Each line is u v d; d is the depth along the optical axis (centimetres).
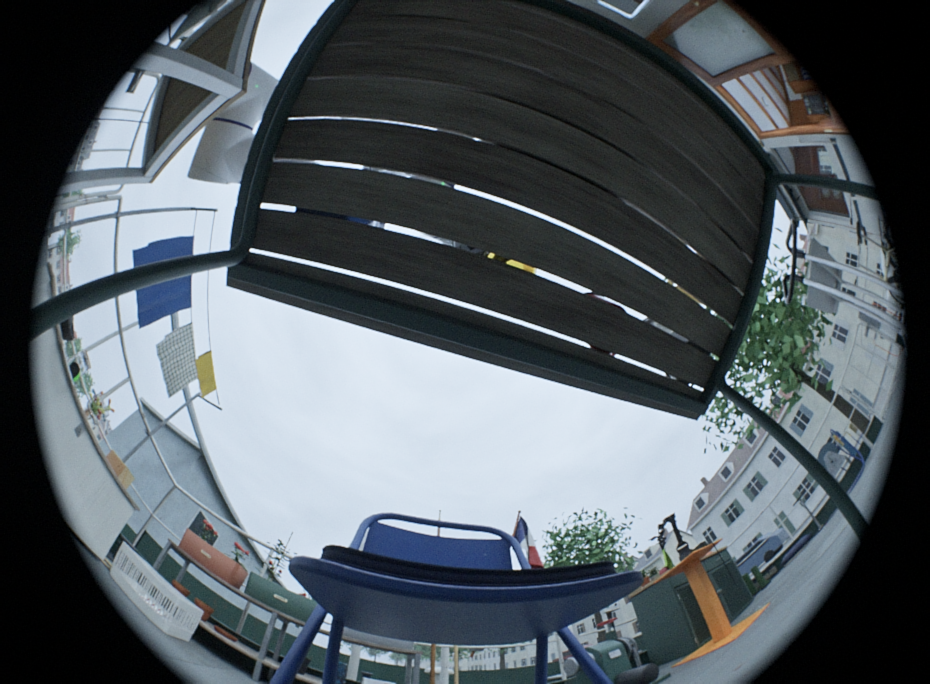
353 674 71.8
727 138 20.7
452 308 33.0
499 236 29.8
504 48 19.5
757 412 22.9
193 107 16.3
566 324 33.8
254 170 22.8
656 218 28.3
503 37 18.6
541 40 18.8
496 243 30.1
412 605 15.1
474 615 16.4
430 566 18.6
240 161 41.2
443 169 26.7
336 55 18.5
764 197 23.3
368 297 30.2
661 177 26.4
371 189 27.3
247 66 16.2
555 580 18.5
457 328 31.3
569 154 25.7
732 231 27.4
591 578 18.5
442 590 15.0
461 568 19.0
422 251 30.4
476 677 181.9
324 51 17.8
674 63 15.1
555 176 26.9
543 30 17.5
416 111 23.6
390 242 29.9
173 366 102.7
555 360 32.9
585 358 35.6
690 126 22.0
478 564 51.0
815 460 10.4
